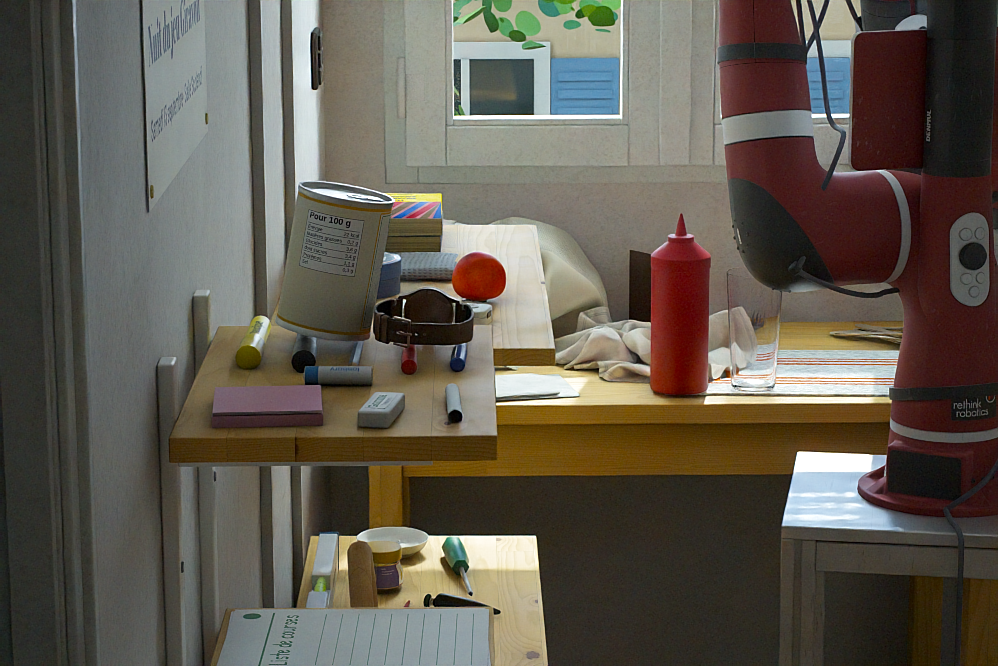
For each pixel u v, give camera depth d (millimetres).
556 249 3760
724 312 3681
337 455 1739
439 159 3844
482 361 1957
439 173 3891
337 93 3867
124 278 1614
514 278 2839
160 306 1801
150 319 1744
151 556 1742
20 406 1328
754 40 3008
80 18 1436
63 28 1329
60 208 1325
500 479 3998
